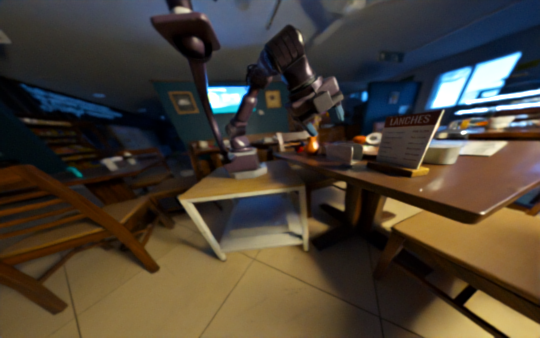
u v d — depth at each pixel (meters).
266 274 0.686
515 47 2.708
